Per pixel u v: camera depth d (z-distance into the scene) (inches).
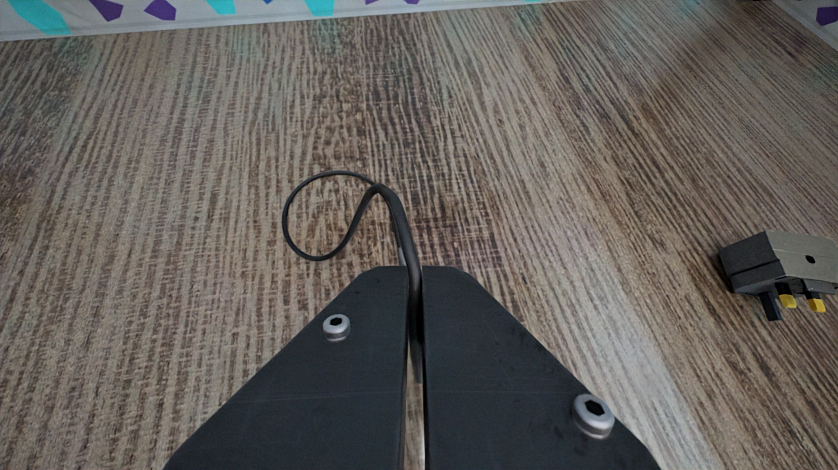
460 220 11.41
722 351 9.77
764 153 13.92
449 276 3.67
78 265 9.83
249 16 15.79
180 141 12.32
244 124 12.92
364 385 2.22
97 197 10.97
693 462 8.36
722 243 11.61
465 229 11.24
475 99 14.44
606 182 12.63
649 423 8.73
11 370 8.42
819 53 17.92
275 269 10.15
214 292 9.69
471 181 12.25
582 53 16.58
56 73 13.64
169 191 11.25
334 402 2.09
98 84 13.49
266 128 12.89
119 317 9.20
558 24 17.73
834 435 8.86
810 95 16.06
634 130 14.11
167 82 13.79
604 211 11.96
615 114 14.53
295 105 13.60
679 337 9.89
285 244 10.57
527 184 12.35
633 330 9.91
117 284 9.63
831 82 16.69
